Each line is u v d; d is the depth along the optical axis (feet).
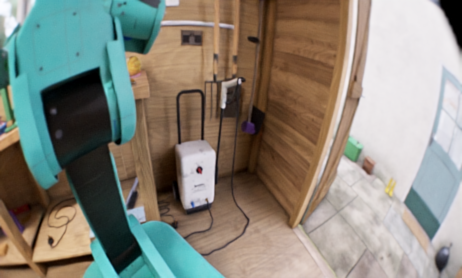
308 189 3.402
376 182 5.721
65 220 3.140
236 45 3.335
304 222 4.223
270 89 4.249
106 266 1.447
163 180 4.830
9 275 2.068
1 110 1.769
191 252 2.243
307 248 3.622
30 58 0.408
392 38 3.083
